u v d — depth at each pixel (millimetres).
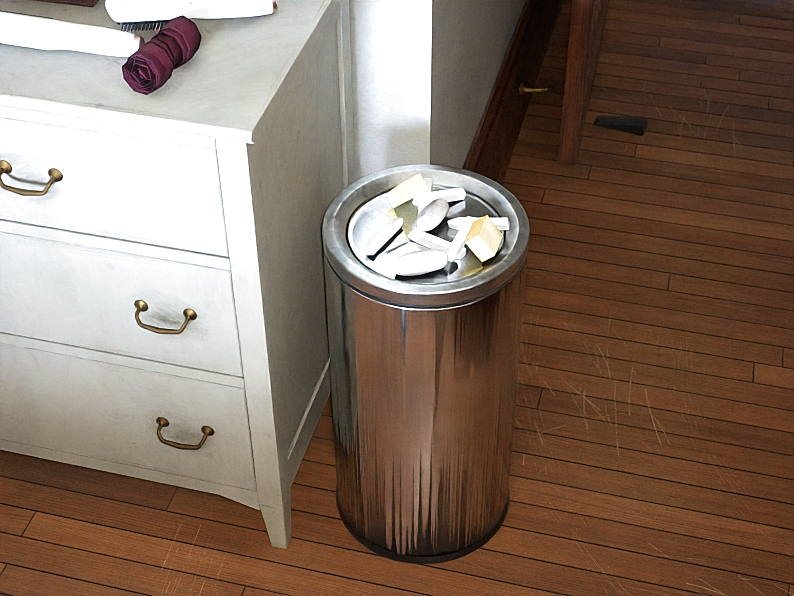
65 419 2110
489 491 2108
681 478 2298
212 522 2230
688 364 2514
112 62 1729
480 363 1882
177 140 1660
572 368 2507
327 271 1873
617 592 2117
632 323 2602
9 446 2204
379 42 2070
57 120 1690
